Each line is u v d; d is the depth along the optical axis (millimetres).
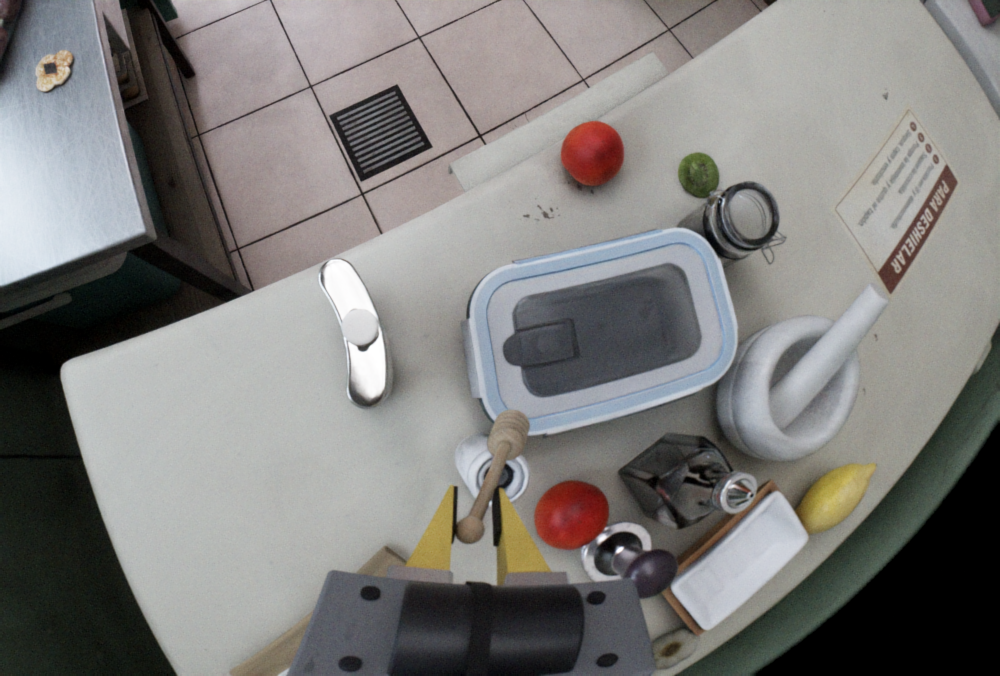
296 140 1466
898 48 491
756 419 275
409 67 1550
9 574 482
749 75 514
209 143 1490
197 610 301
